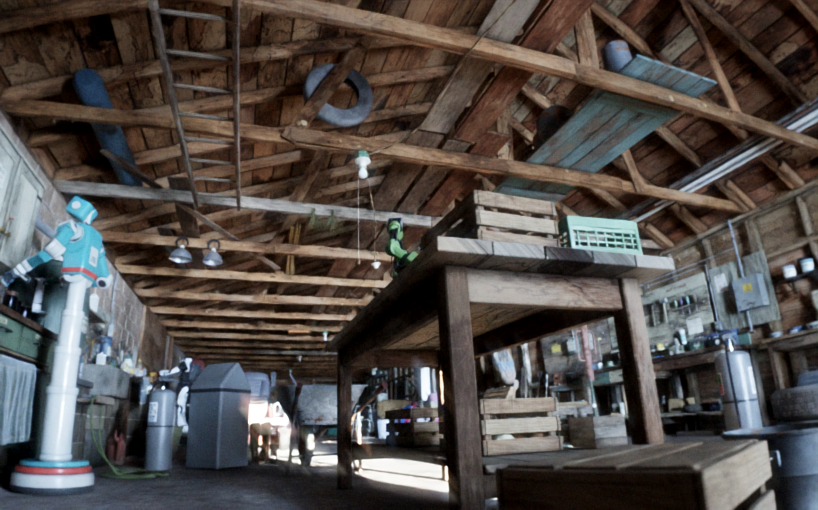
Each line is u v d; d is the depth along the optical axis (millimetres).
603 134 3715
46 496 1957
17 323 2282
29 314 2615
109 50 3133
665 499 556
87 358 4928
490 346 2273
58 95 3294
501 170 3982
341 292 8000
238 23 2231
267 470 3531
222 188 5711
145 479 2835
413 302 1552
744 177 4756
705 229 5476
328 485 2601
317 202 7266
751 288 4718
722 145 4628
